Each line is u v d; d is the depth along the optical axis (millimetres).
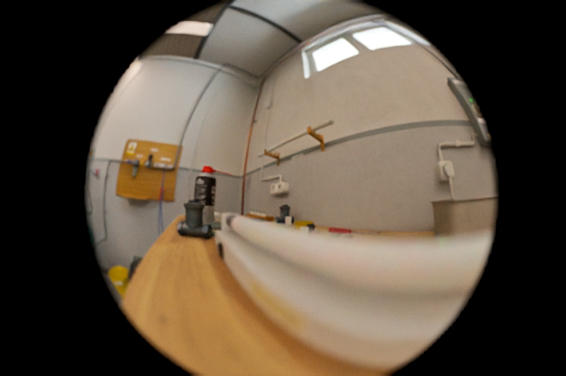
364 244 54
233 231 212
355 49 436
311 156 637
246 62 1179
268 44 864
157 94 463
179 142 834
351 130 476
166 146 722
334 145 540
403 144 314
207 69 842
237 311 64
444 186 194
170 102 642
